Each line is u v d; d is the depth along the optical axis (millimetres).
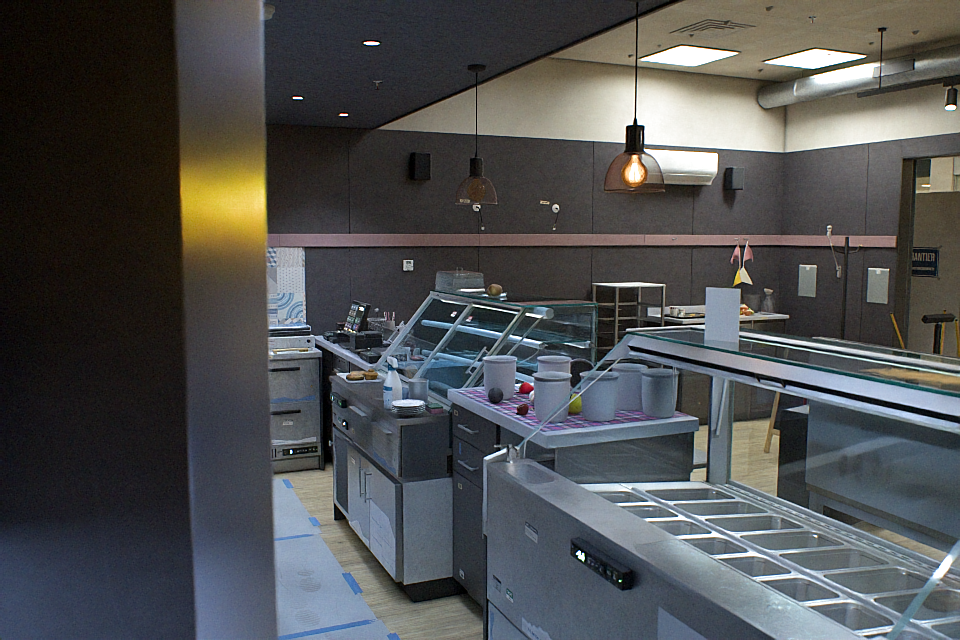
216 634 848
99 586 797
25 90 731
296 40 3589
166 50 775
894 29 6086
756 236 8293
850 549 2545
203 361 817
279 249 6411
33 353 754
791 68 7579
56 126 744
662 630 1965
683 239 7933
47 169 744
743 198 8202
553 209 7347
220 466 833
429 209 6885
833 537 2644
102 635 803
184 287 803
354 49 3769
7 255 738
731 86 8011
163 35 772
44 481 769
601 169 7512
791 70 7671
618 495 2993
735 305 2749
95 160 760
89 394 777
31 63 730
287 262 6446
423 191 6848
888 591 2382
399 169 6747
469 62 4056
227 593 849
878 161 7318
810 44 6613
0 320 741
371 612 3840
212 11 788
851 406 2100
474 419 3676
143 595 815
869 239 7425
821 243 7941
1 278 738
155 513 812
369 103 5334
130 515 803
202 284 809
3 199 732
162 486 812
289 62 4051
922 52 6484
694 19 5885
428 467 3908
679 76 7756
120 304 781
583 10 3102
